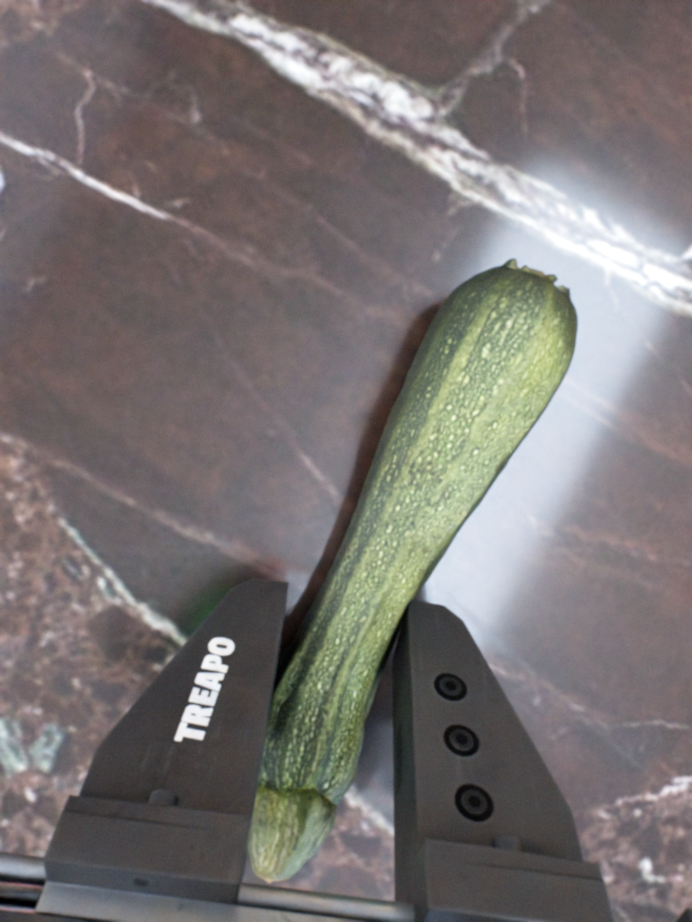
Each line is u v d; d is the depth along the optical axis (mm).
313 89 212
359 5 212
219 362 213
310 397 216
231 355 213
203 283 211
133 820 132
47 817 214
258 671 173
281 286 213
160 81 208
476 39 215
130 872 126
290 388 215
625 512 226
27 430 209
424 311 217
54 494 210
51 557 211
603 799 230
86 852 127
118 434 211
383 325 217
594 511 225
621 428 225
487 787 156
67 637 212
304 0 210
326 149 213
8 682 211
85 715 214
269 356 214
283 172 212
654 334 224
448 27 214
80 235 208
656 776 231
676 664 230
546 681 226
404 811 161
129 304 210
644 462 226
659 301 224
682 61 221
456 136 216
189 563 214
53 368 208
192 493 214
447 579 222
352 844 223
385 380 217
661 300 224
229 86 209
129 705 215
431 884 131
